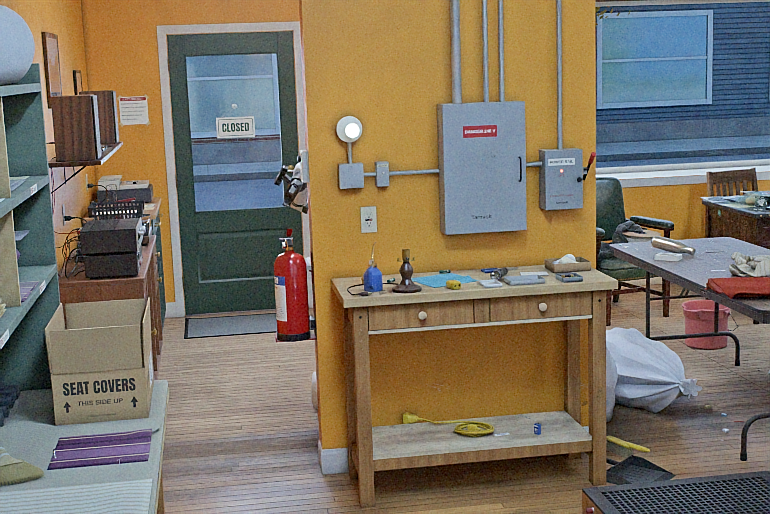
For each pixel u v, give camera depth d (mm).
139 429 3075
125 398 3154
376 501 4655
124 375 3143
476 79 4804
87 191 7462
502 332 5014
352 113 4744
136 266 5571
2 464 2771
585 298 4596
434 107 4795
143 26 7902
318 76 4696
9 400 3308
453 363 5001
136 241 5555
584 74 4876
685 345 6956
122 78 7938
